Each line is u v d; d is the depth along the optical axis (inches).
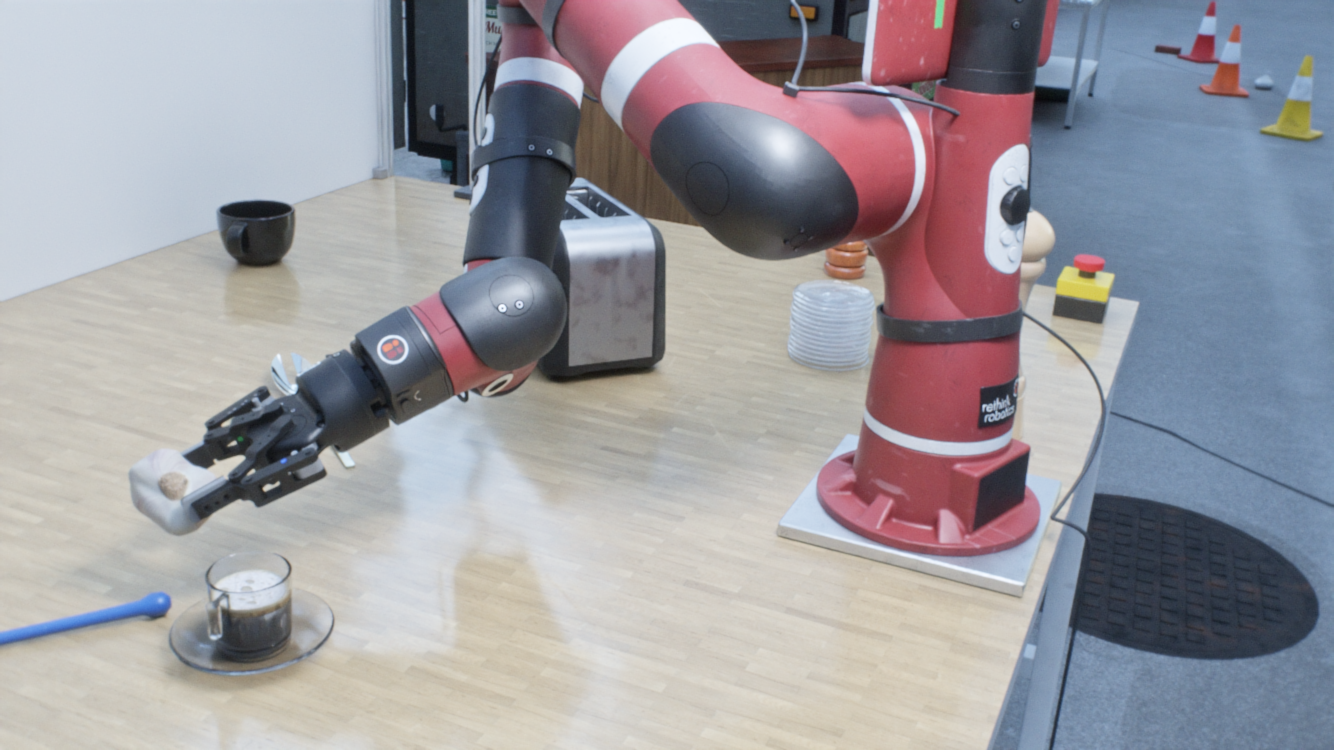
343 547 45.00
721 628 41.61
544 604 42.35
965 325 44.40
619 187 120.17
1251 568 112.39
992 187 43.09
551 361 58.69
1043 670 82.70
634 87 41.98
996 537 46.12
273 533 45.62
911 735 37.08
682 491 50.20
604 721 36.93
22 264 65.97
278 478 39.44
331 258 74.49
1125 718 91.79
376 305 67.66
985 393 44.99
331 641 39.82
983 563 45.17
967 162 42.98
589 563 44.88
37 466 49.29
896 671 39.94
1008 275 44.29
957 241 43.89
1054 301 71.59
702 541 46.70
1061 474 53.37
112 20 68.17
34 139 65.16
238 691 37.31
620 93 42.45
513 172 49.93
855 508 47.58
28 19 63.49
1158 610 105.24
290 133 82.83
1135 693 94.63
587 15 43.16
